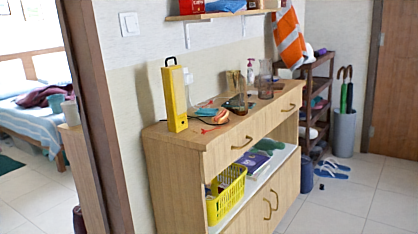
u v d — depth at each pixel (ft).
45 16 14.140
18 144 11.608
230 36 5.700
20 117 9.542
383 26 7.724
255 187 5.145
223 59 5.606
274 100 4.944
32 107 10.388
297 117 6.389
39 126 8.768
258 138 4.764
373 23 7.805
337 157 8.844
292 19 6.453
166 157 3.955
